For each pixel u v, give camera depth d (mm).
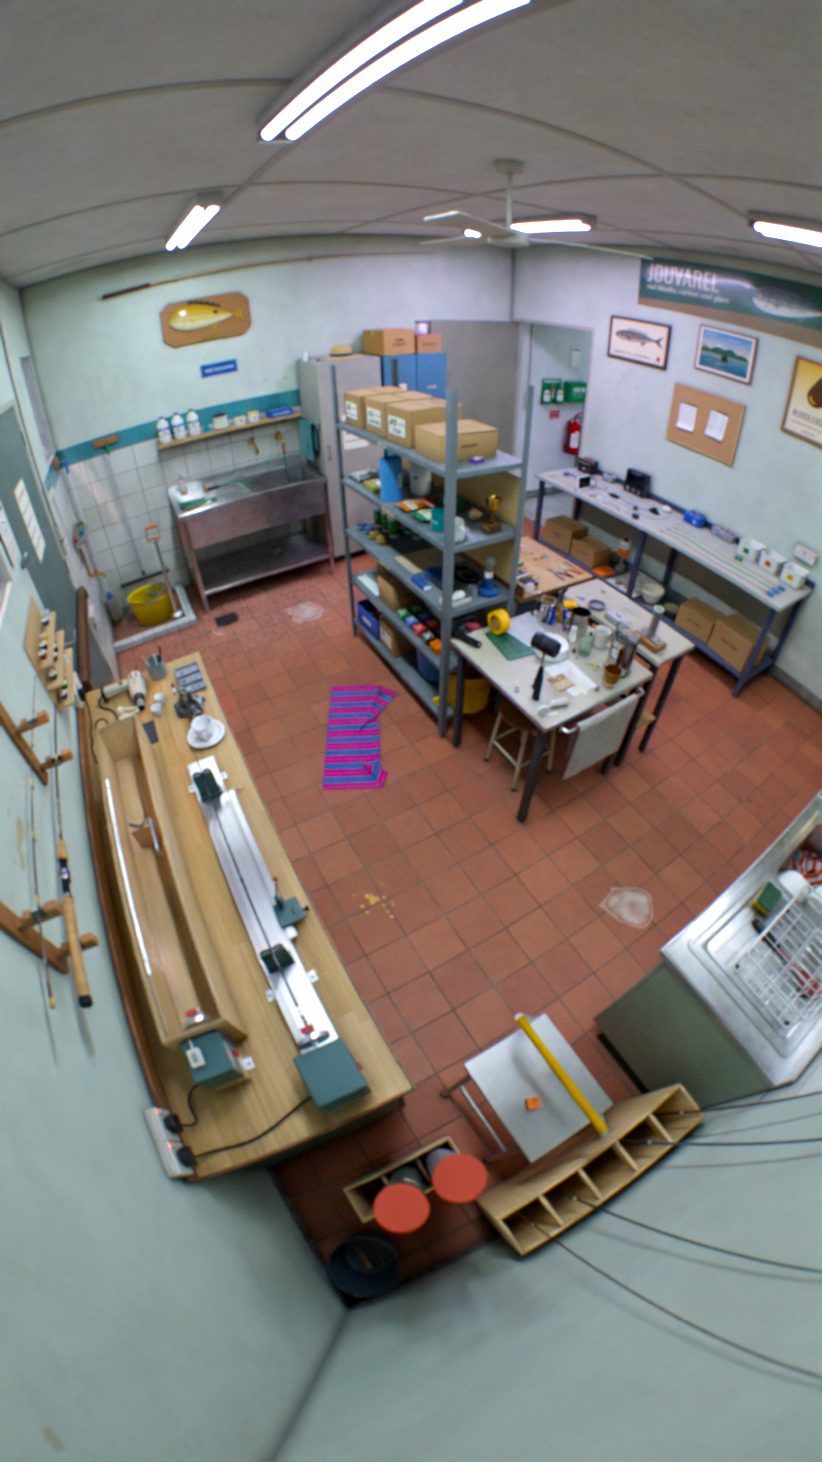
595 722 2151
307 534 4681
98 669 2826
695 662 3534
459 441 2054
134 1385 203
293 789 2806
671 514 3616
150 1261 490
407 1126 1596
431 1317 726
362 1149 1530
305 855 2506
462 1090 1560
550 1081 1263
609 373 3608
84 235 1561
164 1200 688
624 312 3158
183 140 823
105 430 3264
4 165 557
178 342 3100
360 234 3111
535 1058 1319
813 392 2233
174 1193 743
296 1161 1484
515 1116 1195
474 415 4649
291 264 3079
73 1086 683
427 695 3103
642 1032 1479
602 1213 937
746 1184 593
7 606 1410
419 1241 1252
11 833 957
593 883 2339
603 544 4214
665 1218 685
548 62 475
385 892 2356
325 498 4003
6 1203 331
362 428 2588
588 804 2677
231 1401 283
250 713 3246
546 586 2757
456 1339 558
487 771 2868
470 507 2584
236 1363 393
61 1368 154
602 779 2794
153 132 710
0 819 926
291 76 558
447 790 2781
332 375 2516
